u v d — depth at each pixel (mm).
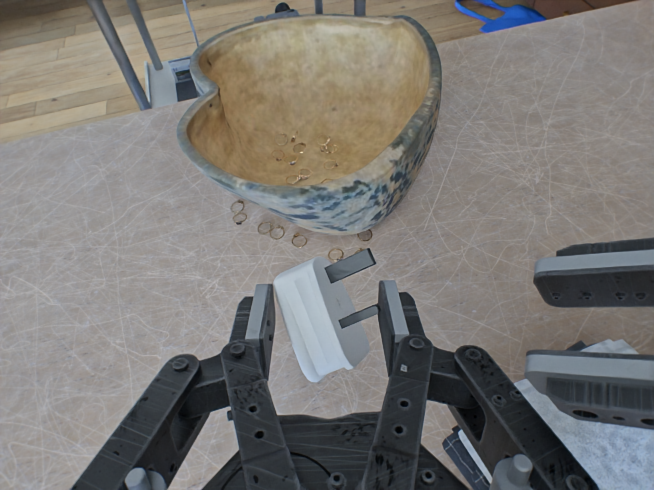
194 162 443
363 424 128
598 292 138
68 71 2286
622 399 111
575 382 120
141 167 671
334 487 111
